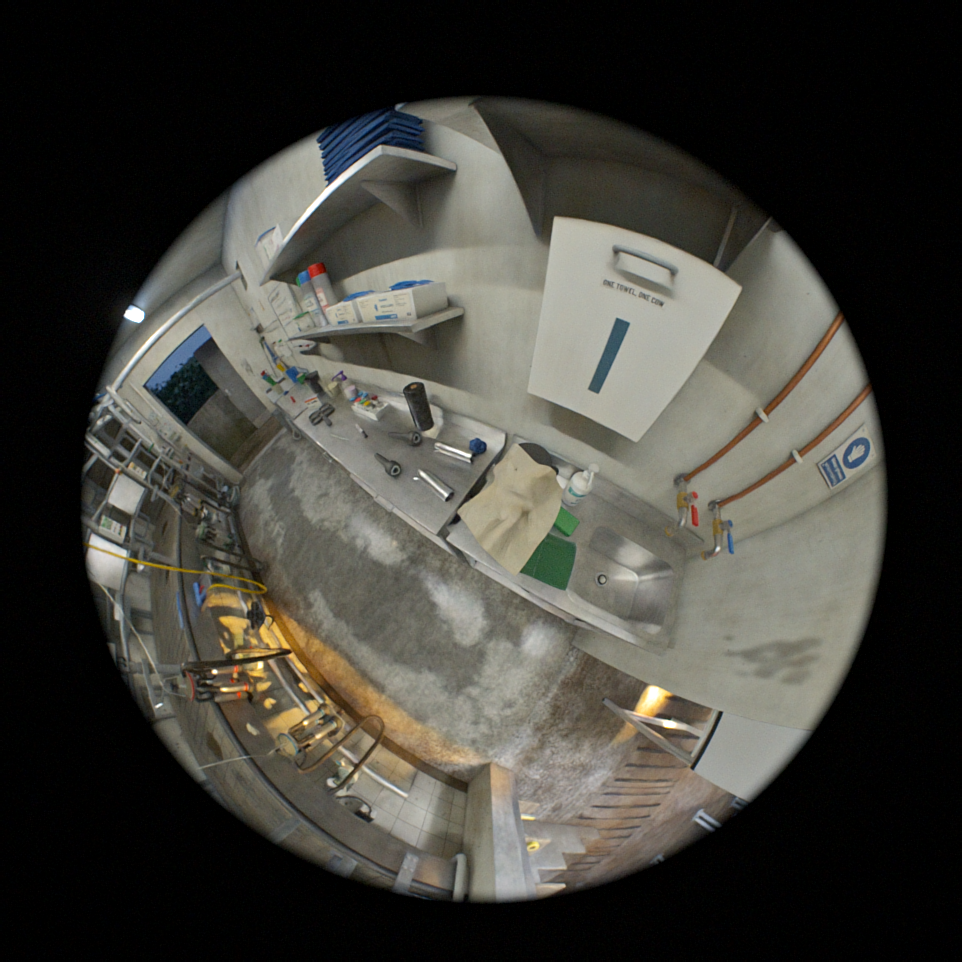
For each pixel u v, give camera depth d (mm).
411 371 678
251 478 1813
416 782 463
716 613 329
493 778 530
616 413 309
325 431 818
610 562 724
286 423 2062
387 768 486
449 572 1356
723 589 346
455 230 202
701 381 219
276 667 609
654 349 186
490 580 1330
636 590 656
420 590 1291
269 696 436
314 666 932
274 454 2002
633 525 598
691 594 475
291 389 1152
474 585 1314
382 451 732
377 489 647
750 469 230
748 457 222
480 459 704
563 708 875
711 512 385
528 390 385
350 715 744
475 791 470
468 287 323
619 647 680
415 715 858
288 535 1449
